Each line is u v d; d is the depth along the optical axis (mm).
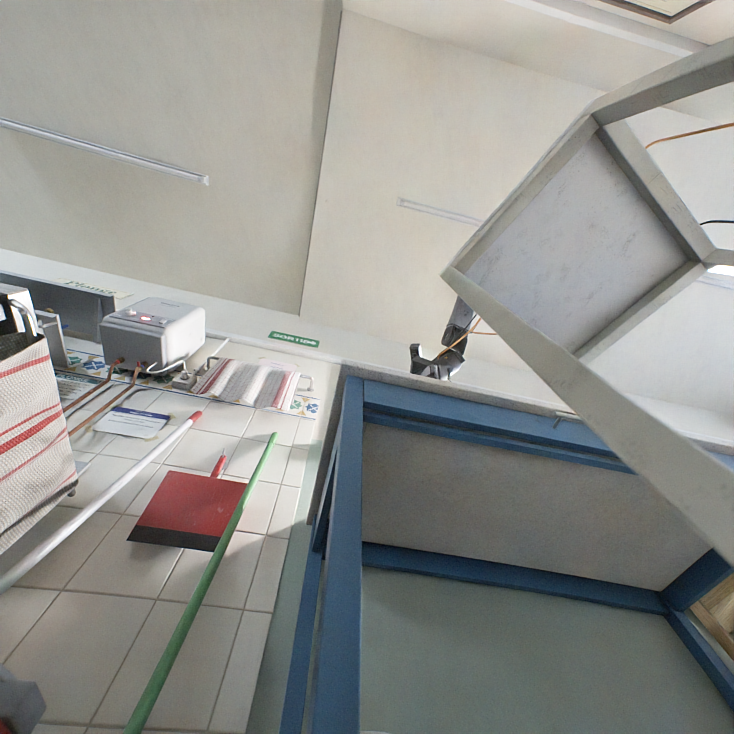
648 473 177
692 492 159
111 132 2160
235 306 2580
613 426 206
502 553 976
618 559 982
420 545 962
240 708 670
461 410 775
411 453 801
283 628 804
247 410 1489
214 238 2446
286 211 2359
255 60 1989
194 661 714
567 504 879
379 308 2585
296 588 888
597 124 523
